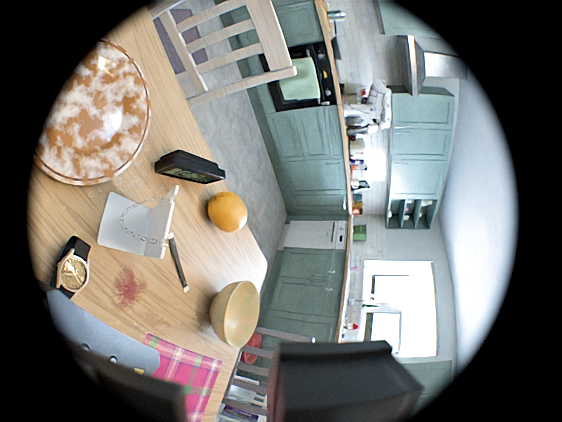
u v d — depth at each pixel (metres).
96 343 0.058
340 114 1.887
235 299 0.501
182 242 0.375
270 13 0.464
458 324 1.805
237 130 1.936
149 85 0.283
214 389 0.423
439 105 1.699
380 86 1.695
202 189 0.426
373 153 2.701
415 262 2.672
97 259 0.224
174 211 0.358
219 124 1.678
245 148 2.082
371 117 2.364
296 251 2.644
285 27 1.445
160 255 0.181
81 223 0.204
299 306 2.151
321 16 1.276
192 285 0.394
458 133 1.983
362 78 2.060
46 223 0.159
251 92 2.040
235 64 1.836
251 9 0.456
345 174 2.389
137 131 0.263
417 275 2.560
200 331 0.405
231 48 1.726
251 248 0.618
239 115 1.958
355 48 1.834
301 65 1.587
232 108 1.841
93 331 0.058
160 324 0.313
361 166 2.899
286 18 1.380
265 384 1.651
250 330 0.480
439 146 2.013
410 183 2.492
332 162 2.327
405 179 2.478
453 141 2.158
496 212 1.300
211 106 1.566
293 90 1.784
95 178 0.208
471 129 1.628
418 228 2.962
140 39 0.242
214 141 1.631
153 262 0.313
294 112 2.030
